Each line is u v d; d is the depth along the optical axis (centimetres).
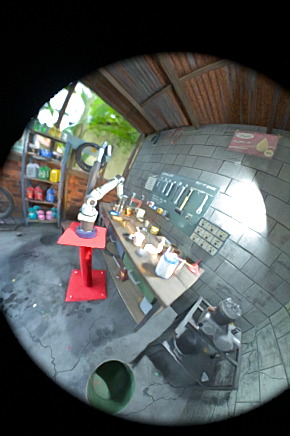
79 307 63.9
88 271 76.3
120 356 49.2
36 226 88.6
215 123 77.0
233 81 27.2
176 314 115.1
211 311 58.3
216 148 80.4
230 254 79.6
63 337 37.1
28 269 50.3
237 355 42.6
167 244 103.6
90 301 75.4
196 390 38.2
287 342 27.0
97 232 72.2
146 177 152.0
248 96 32.7
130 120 119.0
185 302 107.8
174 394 35.0
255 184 63.8
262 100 30.1
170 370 52.7
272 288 56.6
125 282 101.4
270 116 33.9
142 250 67.0
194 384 44.8
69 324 47.3
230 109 52.0
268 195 58.5
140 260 61.2
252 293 66.2
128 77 40.5
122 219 101.9
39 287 49.4
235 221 76.6
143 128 139.9
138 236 71.0
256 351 39.2
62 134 64.9
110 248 134.7
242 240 73.4
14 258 43.4
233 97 39.5
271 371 20.8
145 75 38.3
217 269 86.4
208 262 92.1
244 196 70.4
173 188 114.3
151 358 57.8
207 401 25.2
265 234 62.0
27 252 58.7
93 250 134.7
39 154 53.7
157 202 131.4
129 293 92.2
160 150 132.3
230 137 69.8
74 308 60.1
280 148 45.4
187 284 62.6
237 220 75.7
